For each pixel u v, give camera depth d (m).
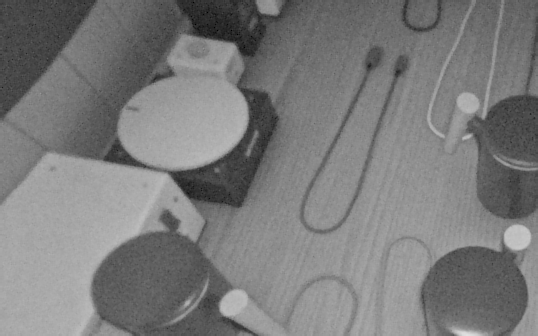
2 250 0.418
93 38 0.565
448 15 0.703
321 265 0.524
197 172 0.513
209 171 0.514
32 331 0.389
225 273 0.516
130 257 0.389
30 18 0.508
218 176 0.512
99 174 0.454
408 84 0.643
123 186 0.449
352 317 0.495
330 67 0.651
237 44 0.636
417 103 0.629
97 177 0.453
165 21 0.660
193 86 0.550
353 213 0.554
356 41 0.674
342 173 0.578
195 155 0.509
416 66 0.657
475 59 0.667
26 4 0.507
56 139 0.535
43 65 0.516
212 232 0.537
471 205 0.564
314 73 0.646
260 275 0.517
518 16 0.707
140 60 0.626
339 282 0.516
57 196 0.442
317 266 0.523
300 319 0.497
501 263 0.398
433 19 0.699
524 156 0.444
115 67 0.592
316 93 0.631
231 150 0.527
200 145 0.515
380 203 0.561
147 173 0.457
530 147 0.447
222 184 0.510
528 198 0.499
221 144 0.516
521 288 0.390
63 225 0.430
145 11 0.628
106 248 0.421
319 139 0.598
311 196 0.562
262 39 0.670
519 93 0.642
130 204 0.441
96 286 0.379
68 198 0.442
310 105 0.621
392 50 0.669
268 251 0.529
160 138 0.517
